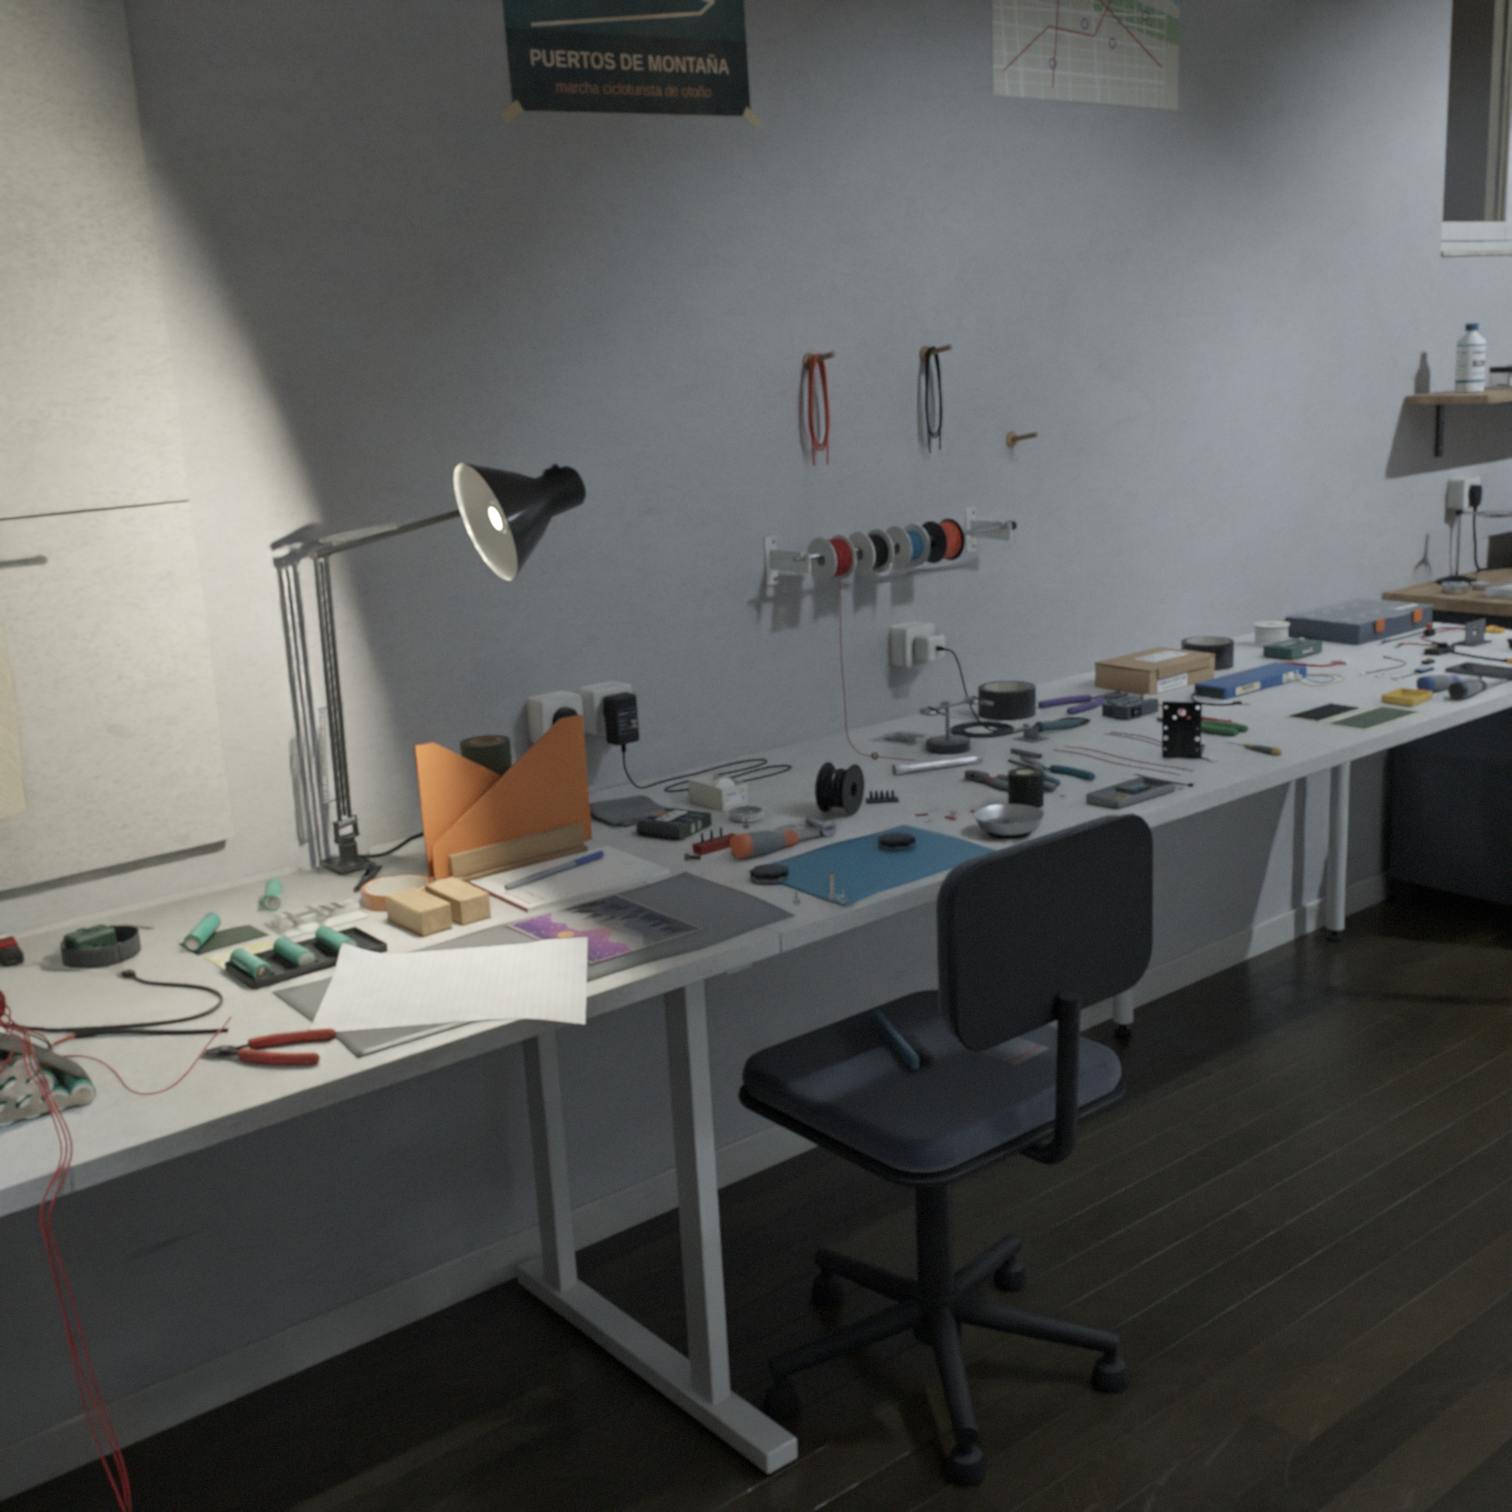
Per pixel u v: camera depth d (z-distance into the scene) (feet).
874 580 9.422
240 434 7.036
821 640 9.245
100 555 6.686
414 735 7.768
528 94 7.613
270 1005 5.847
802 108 8.594
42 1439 7.160
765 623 8.976
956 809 7.785
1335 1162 9.306
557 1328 8.121
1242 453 11.351
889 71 8.913
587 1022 8.653
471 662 7.895
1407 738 8.886
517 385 7.817
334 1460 7.233
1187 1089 10.279
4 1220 6.935
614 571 8.319
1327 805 12.693
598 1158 8.838
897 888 6.725
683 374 8.392
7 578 6.481
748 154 8.429
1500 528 13.654
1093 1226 8.780
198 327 6.857
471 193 7.520
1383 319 12.145
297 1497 7.010
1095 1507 6.700
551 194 7.771
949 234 9.365
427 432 7.569
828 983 9.693
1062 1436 7.138
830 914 6.464
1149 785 7.978
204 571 7.032
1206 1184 9.144
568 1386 7.663
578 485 6.207
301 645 7.352
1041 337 9.955
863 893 6.668
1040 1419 7.256
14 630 6.527
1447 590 12.436
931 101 9.129
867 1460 7.051
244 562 7.133
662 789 8.409
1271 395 11.452
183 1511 6.961
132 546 6.759
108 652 6.766
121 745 6.857
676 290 8.287
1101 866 6.646
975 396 9.690
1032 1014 6.522
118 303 6.578
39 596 6.565
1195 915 11.850
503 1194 8.492
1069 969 6.622
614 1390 7.615
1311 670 10.377
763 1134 9.527
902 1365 7.686
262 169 6.919
